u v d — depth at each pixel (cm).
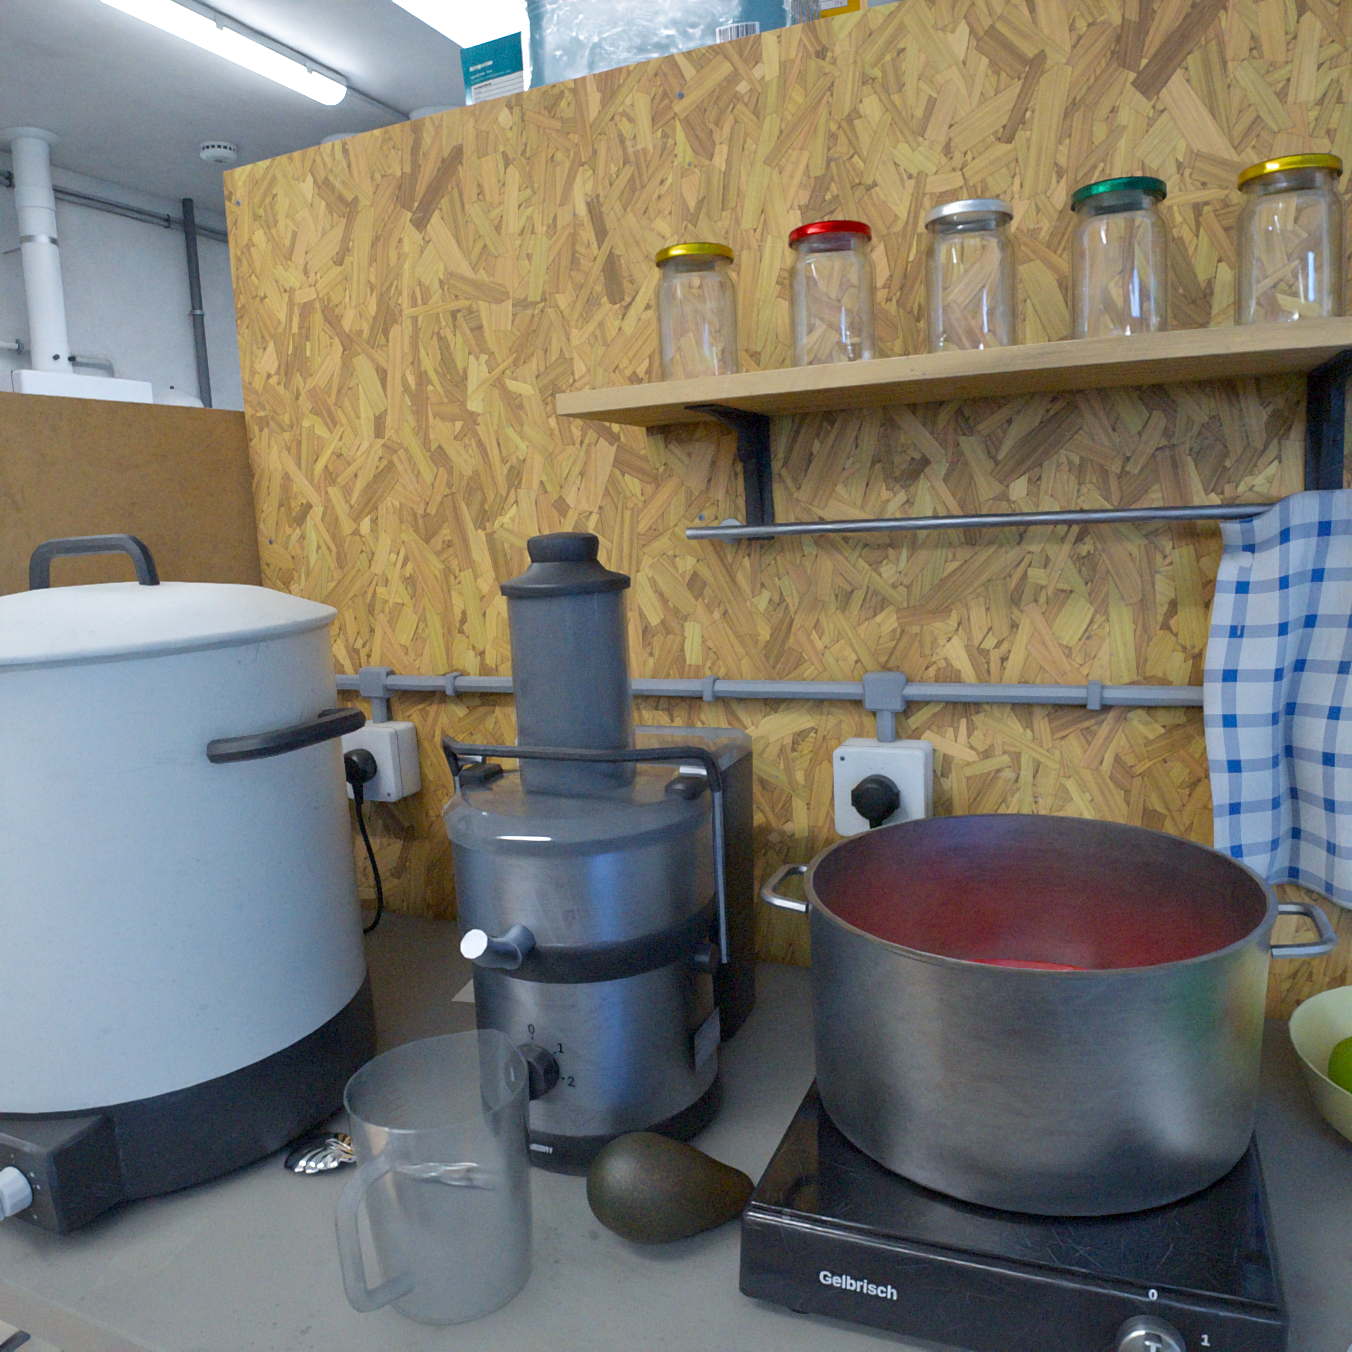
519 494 109.3
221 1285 62.4
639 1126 72.1
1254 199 78.7
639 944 69.6
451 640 115.8
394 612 118.3
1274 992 87.8
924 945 82.0
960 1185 57.3
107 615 68.0
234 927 71.9
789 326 95.1
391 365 113.0
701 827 73.4
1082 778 91.5
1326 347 64.9
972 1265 53.6
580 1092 71.0
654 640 105.9
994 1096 55.4
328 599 121.9
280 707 74.8
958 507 91.8
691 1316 58.6
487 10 260.4
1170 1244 52.9
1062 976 52.8
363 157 110.0
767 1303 59.3
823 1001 65.5
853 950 60.6
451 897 122.0
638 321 100.8
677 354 99.8
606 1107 71.3
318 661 80.1
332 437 117.8
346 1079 81.7
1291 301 78.9
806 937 104.7
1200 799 87.8
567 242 102.3
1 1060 66.9
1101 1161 54.6
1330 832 78.5
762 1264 58.1
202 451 116.9
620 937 69.2
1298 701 79.9
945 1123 57.3
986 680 93.4
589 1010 70.2
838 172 91.0
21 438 96.5
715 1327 57.7
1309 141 76.5
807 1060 86.6
